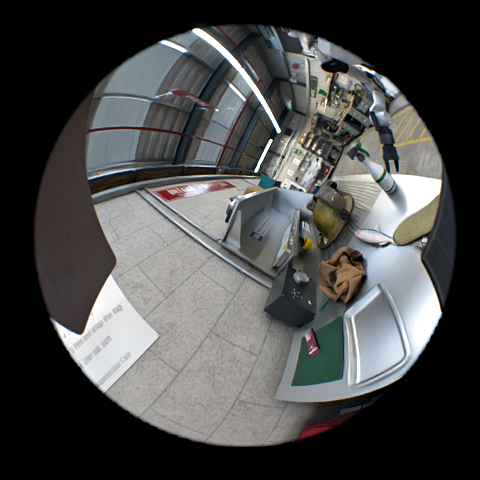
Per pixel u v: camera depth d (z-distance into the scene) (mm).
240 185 2184
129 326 247
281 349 400
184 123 2015
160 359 222
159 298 394
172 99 1305
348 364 118
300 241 1214
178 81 999
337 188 967
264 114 4255
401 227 186
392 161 927
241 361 323
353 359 125
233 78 1729
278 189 1563
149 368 175
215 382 228
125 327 234
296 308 433
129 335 223
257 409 154
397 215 218
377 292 199
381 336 109
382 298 174
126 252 450
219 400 169
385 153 267
